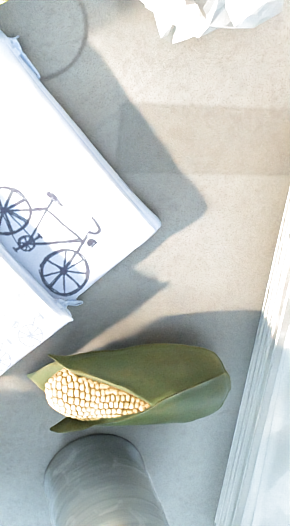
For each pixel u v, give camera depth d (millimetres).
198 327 615
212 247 587
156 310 597
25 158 506
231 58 528
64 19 488
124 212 542
